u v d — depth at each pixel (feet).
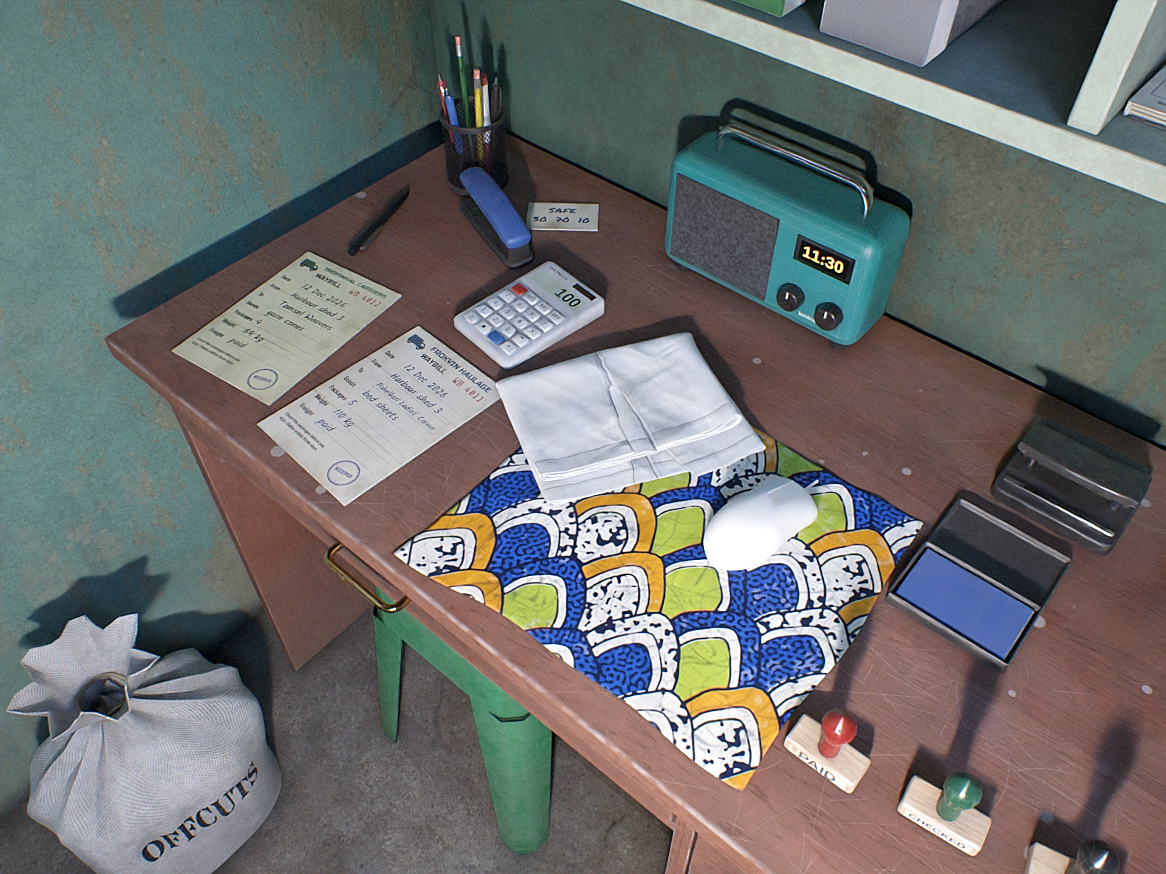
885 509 2.977
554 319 3.474
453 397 3.288
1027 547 2.878
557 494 2.981
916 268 3.424
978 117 1.836
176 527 4.729
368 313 3.575
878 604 2.756
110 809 3.969
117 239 3.716
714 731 2.497
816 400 3.295
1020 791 2.397
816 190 3.242
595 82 3.928
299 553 4.835
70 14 3.181
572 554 2.865
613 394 3.261
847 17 1.937
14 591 4.162
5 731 4.521
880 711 2.538
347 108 4.267
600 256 3.818
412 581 2.802
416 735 5.108
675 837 2.833
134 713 4.037
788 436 3.184
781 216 3.227
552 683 2.588
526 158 4.283
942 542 2.889
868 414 3.252
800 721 2.450
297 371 3.369
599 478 3.037
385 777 4.956
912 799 2.317
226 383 3.339
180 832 4.240
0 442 3.757
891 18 1.878
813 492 3.022
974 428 3.211
